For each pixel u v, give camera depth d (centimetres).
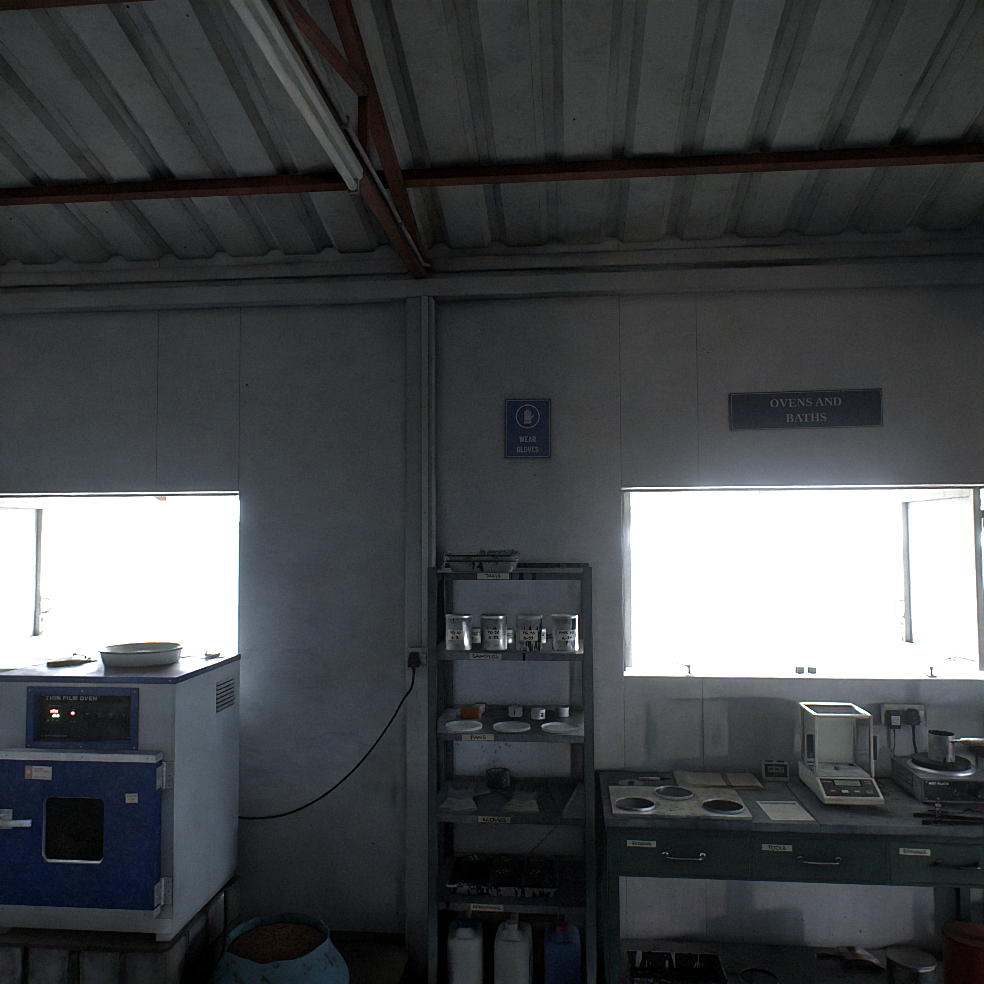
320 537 374.5
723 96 284.3
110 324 388.8
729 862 294.7
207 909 327.1
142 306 380.7
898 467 352.1
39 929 309.0
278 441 378.4
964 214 343.8
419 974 353.2
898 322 354.9
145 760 296.9
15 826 295.8
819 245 356.7
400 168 323.0
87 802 342.8
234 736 355.4
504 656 317.9
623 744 357.5
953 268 346.1
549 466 366.2
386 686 368.4
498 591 365.7
